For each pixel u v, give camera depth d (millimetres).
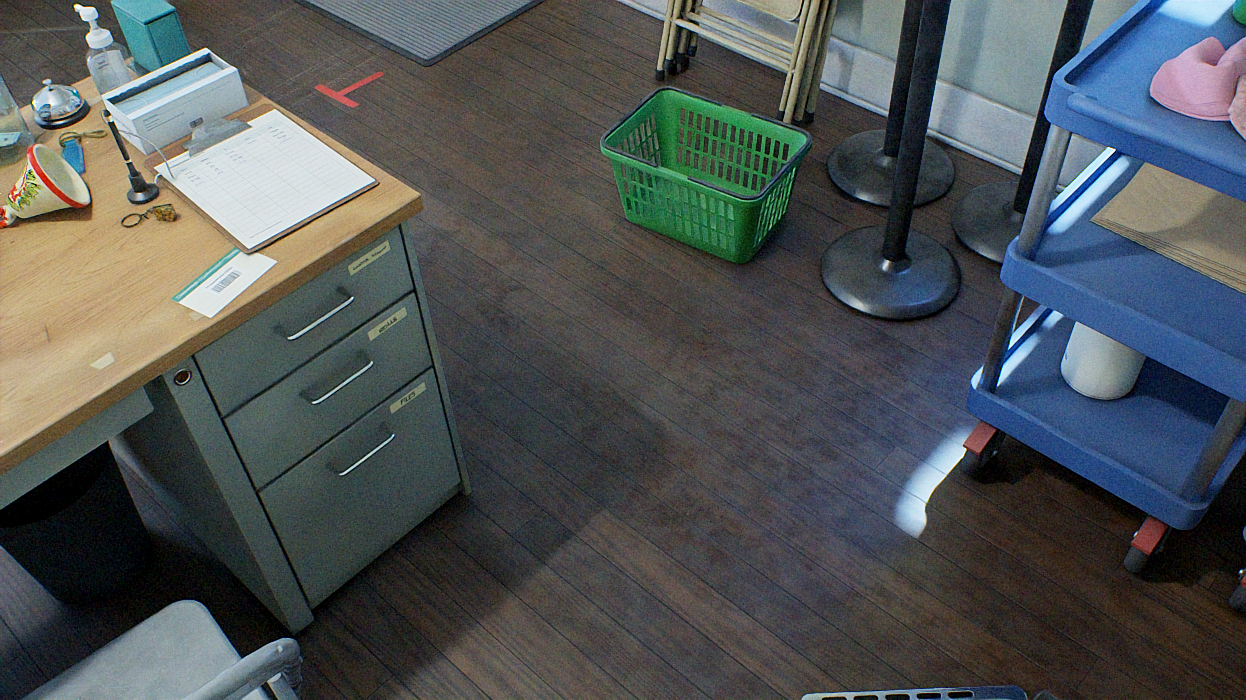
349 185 1646
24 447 1335
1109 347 1932
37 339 1451
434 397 1926
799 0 2795
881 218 2712
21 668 1953
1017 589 1984
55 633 2000
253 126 1763
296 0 3584
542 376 2392
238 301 1486
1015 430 1996
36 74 3340
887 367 2370
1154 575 1992
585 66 3244
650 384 2363
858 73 2998
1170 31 1694
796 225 2707
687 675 1894
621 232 2715
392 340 1772
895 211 2415
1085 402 2020
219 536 1910
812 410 2294
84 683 1455
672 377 2374
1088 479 1939
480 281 2612
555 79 3202
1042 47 2594
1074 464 1941
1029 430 1972
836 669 1891
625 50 3296
